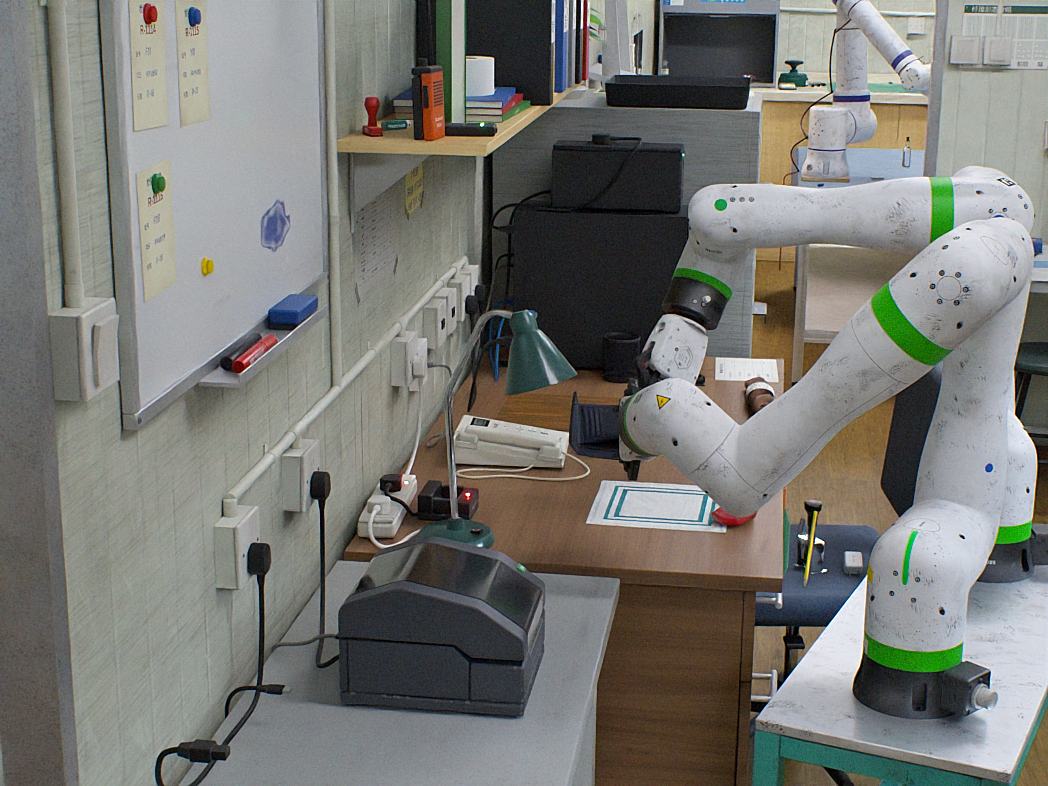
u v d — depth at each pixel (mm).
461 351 3806
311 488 2447
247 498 2265
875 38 6841
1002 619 2628
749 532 2824
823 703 2338
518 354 2585
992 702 2264
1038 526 2837
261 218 2227
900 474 3467
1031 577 2800
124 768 1865
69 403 1669
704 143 3896
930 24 9292
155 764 1963
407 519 2872
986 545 2372
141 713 1908
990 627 2598
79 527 1708
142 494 1880
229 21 2059
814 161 7076
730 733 2729
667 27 9406
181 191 1921
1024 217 2639
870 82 9404
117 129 1720
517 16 3117
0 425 1603
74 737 1714
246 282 2176
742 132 3876
